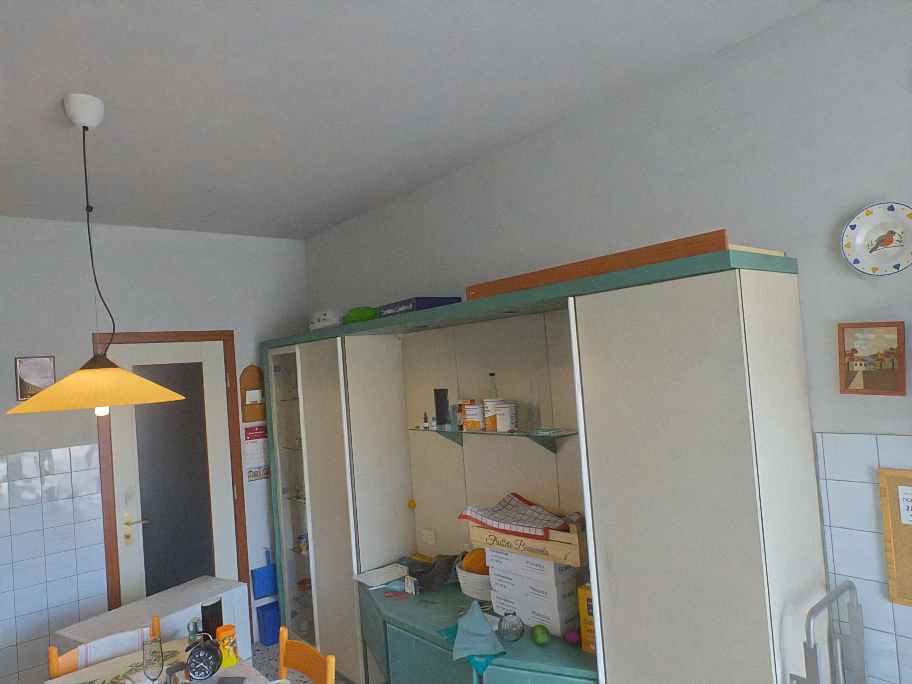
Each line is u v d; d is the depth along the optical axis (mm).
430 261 3484
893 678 1831
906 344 1781
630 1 1820
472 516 2705
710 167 2209
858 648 1866
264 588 4226
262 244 4453
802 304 1991
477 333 3173
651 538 1964
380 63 2074
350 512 3398
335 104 2362
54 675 2285
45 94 2111
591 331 2114
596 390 2107
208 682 2117
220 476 4145
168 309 4005
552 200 2779
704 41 2093
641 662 2011
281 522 4154
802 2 1897
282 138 2657
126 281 3856
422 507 3601
